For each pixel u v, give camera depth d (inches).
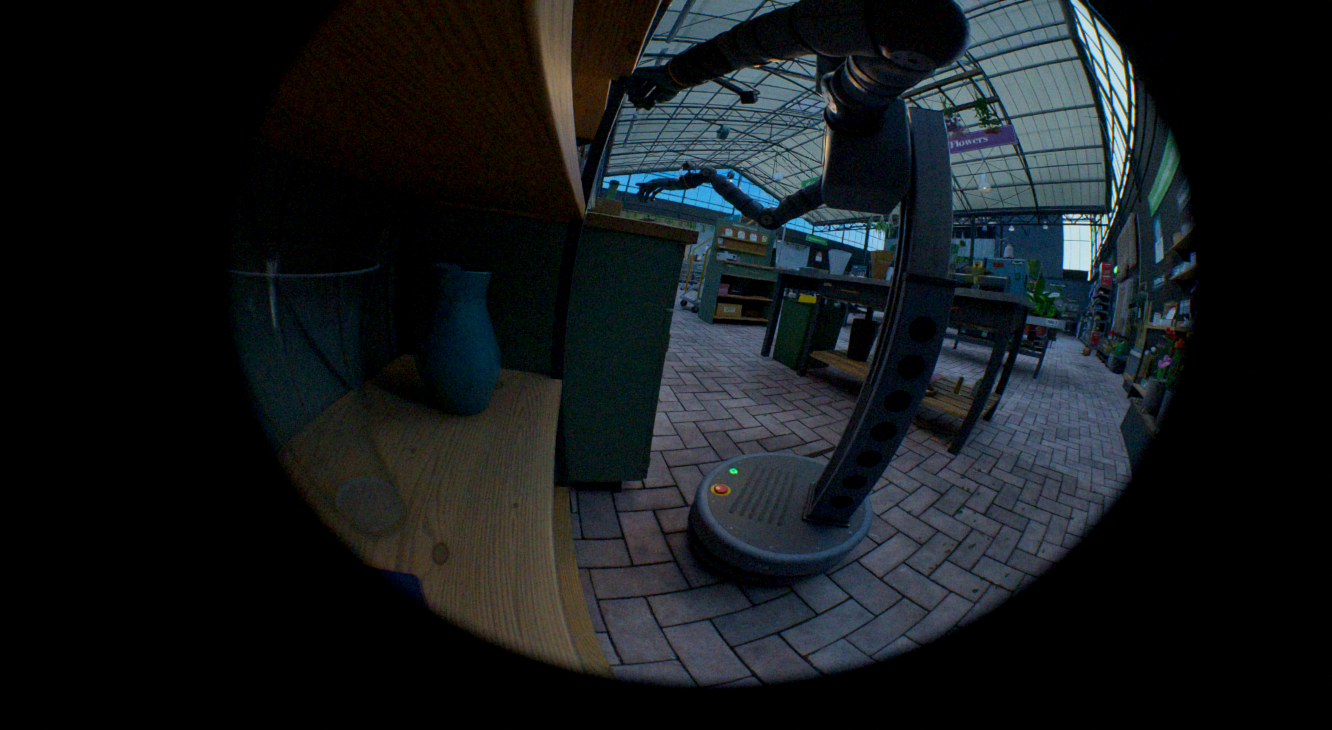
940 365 96.17
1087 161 112.41
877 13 3.91
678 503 24.22
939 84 47.98
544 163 6.24
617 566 12.72
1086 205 151.56
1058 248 317.72
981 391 32.27
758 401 58.30
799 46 6.79
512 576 2.62
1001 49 99.36
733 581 12.22
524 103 3.14
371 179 7.48
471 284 11.04
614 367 22.92
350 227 7.69
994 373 31.19
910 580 7.96
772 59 8.49
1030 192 221.02
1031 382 63.10
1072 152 124.09
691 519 19.00
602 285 22.13
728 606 8.76
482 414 11.34
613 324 22.68
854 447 15.86
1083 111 76.09
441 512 3.88
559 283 18.54
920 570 8.95
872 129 15.37
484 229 18.08
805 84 239.90
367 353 9.37
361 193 8.01
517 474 7.96
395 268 13.04
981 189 245.98
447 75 2.01
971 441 34.81
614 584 10.19
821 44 6.06
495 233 18.48
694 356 86.33
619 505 22.06
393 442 5.72
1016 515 10.23
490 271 12.40
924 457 32.96
